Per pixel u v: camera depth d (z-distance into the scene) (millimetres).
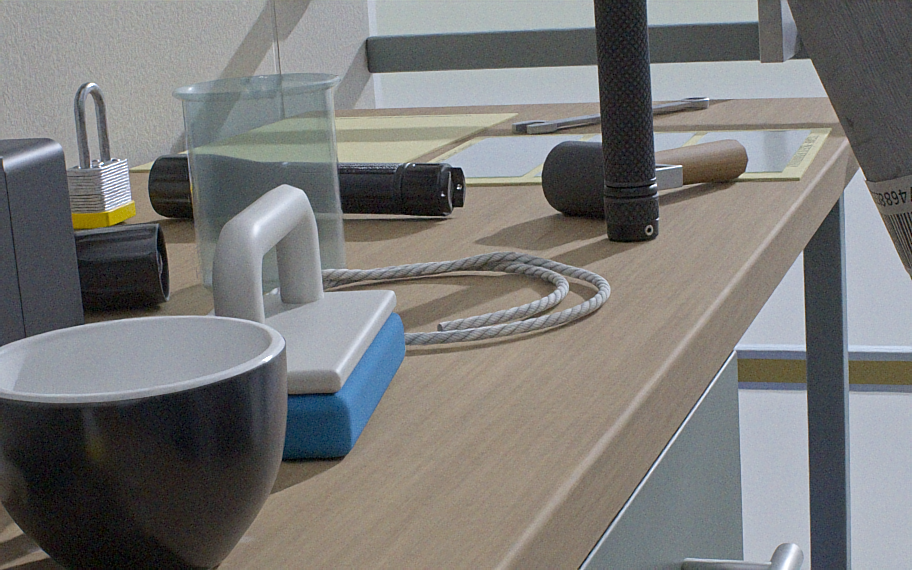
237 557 478
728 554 776
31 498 439
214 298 559
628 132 850
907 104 236
